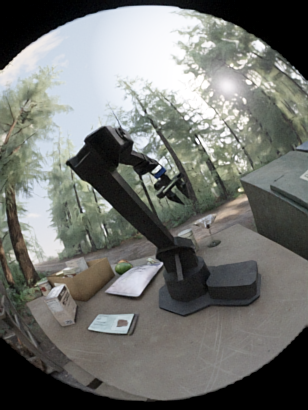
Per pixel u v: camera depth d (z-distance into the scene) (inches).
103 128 5.00
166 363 2.45
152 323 7.24
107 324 7.57
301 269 2.73
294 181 8.38
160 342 4.68
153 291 13.12
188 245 9.76
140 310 9.75
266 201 14.02
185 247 9.58
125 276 17.39
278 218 11.37
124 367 2.23
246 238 14.41
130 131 393.75
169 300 9.74
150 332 6.08
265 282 5.25
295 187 7.72
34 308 9.33
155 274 17.35
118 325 7.33
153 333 5.89
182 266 10.63
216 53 145.42
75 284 14.06
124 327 6.95
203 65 292.19
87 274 17.35
